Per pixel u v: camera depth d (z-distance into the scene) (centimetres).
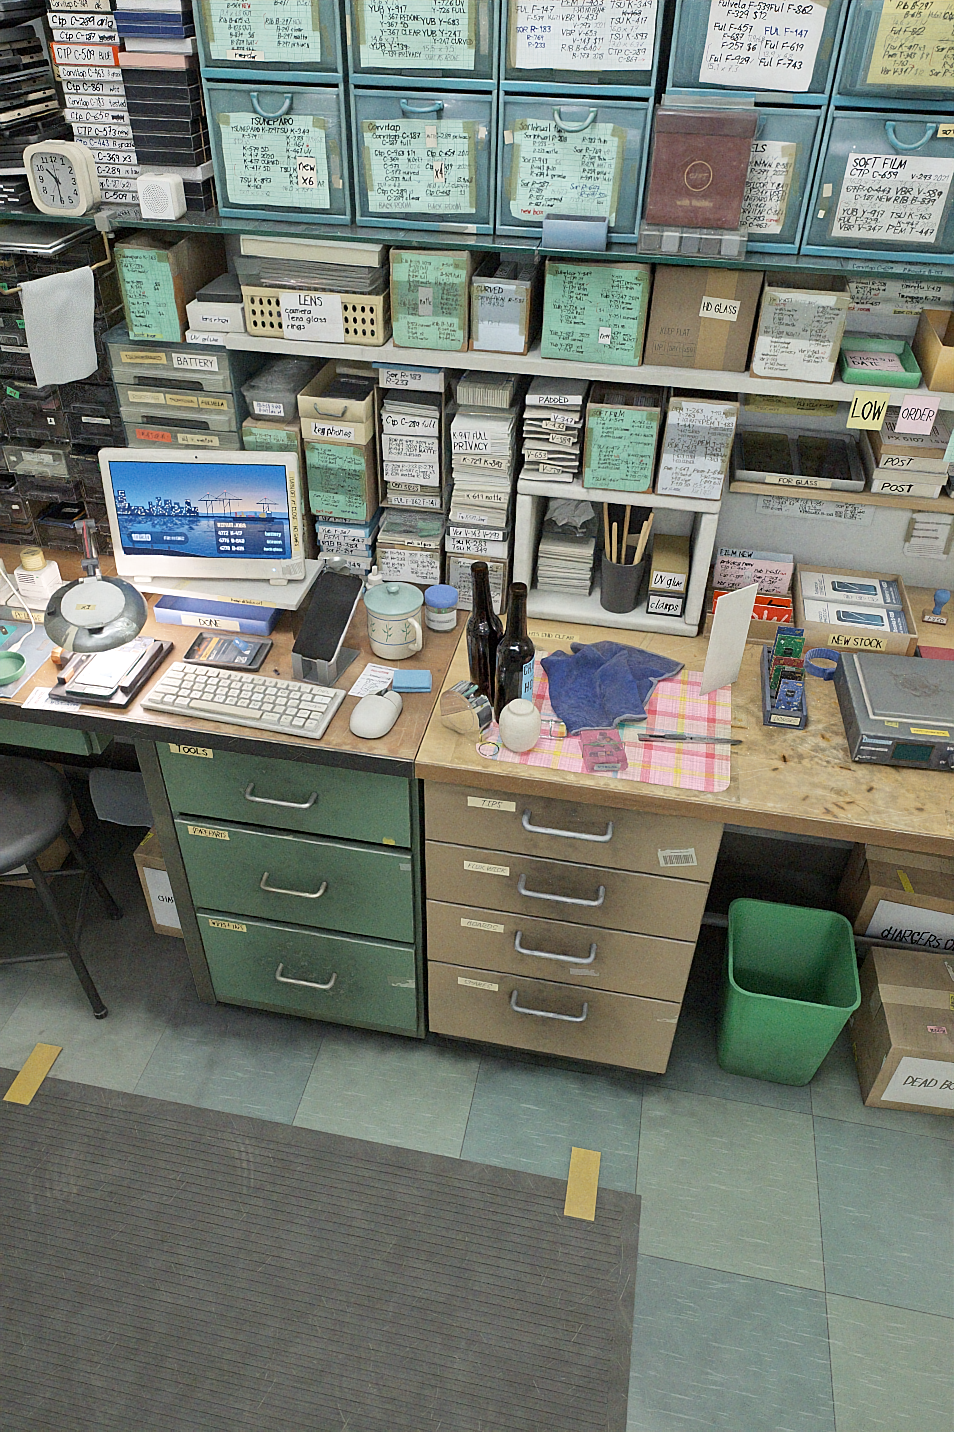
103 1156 172.9
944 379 134.4
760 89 119.1
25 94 149.1
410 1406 144.5
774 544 181.0
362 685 154.2
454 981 172.2
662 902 150.4
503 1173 171.7
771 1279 159.2
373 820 152.8
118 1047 189.9
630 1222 165.5
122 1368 147.6
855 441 167.0
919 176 121.2
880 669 147.8
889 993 179.5
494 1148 175.4
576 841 146.1
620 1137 177.4
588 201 130.0
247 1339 150.9
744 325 136.2
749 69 118.1
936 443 145.6
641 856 145.4
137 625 148.4
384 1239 162.7
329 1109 180.7
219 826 160.9
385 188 133.8
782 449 159.3
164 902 203.9
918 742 137.6
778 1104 182.9
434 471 160.4
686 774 139.0
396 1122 179.0
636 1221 165.7
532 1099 182.9
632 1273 159.3
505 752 142.1
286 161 134.1
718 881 225.4
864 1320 154.7
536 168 128.9
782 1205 168.4
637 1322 153.9
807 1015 170.4
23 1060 187.5
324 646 152.5
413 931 167.5
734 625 147.9
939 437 147.4
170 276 145.6
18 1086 182.8
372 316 143.5
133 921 213.8
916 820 132.8
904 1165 174.2
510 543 165.5
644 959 159.1
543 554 167.6
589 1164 173.0
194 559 160.3
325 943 174.0
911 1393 147.1
